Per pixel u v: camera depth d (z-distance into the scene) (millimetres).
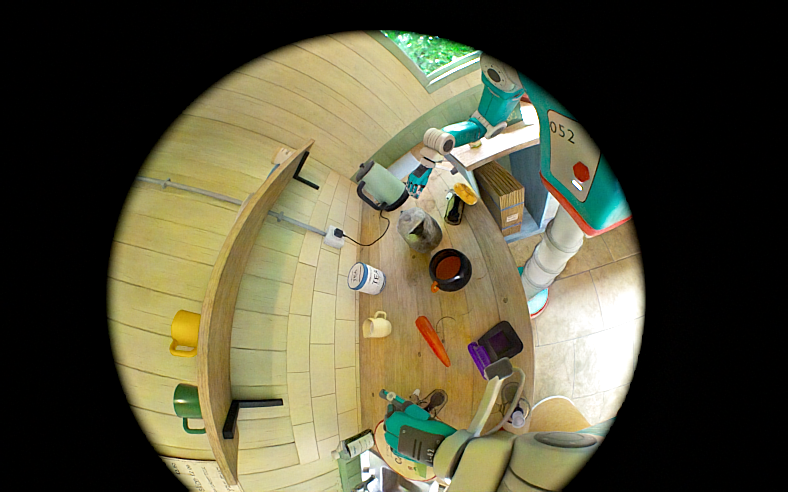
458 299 319
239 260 250
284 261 431
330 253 574
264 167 372
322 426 355
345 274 610
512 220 598
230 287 222
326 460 306
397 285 481
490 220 269
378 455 387
